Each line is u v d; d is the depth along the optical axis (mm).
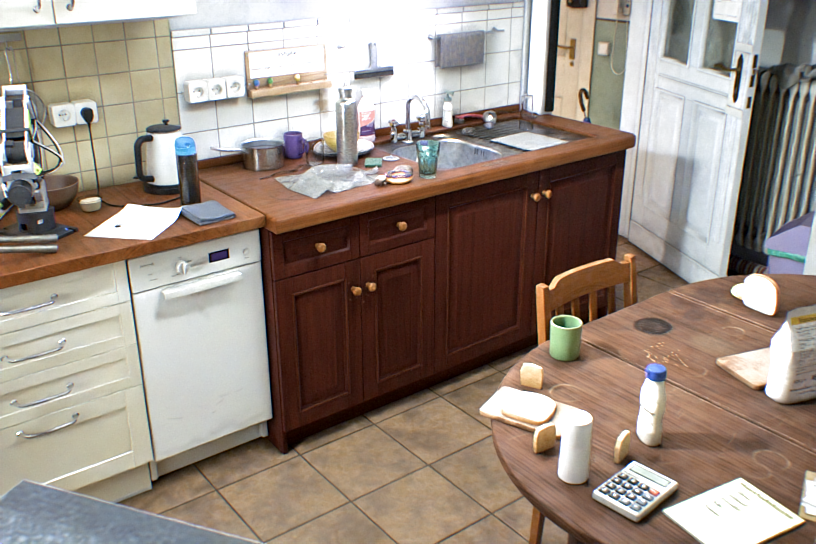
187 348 2711
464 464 2973
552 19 3875
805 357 1892
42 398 2466
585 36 5188
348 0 3365
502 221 3334
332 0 3321
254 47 3169
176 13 2635
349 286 2955
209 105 3130
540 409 1878
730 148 3949
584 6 5111
